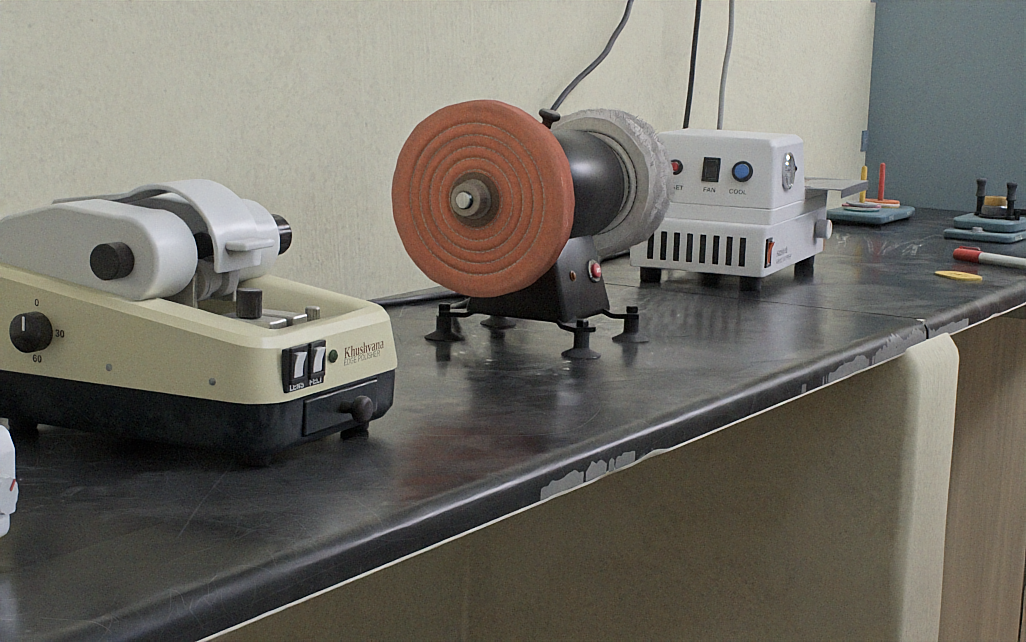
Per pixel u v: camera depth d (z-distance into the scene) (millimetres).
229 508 994
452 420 1225
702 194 1871
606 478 1824
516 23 1875
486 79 1839
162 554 908
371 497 1027
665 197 1581
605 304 1539
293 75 1576
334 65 1623
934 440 1719
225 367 1063
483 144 1411
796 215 1935
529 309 1491
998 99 2665
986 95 2672
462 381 1353
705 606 1789
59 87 1344
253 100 1534
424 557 1846
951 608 2392
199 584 866
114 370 1095
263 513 987
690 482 1780
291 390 1071
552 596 1871
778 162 1857
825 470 1712
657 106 2166
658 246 1868
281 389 1067
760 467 1743
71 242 1115
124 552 909
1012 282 1979
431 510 1020
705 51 2259
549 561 1867
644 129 1586
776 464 1735
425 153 1435
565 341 1531
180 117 1460
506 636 1904
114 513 977
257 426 1065
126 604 832
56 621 806
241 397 1060
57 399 1118
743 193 1856
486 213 1417
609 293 1801
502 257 1418
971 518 2364
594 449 1177
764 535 1750
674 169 1877
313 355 1085
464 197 1403
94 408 1107
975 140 2688
